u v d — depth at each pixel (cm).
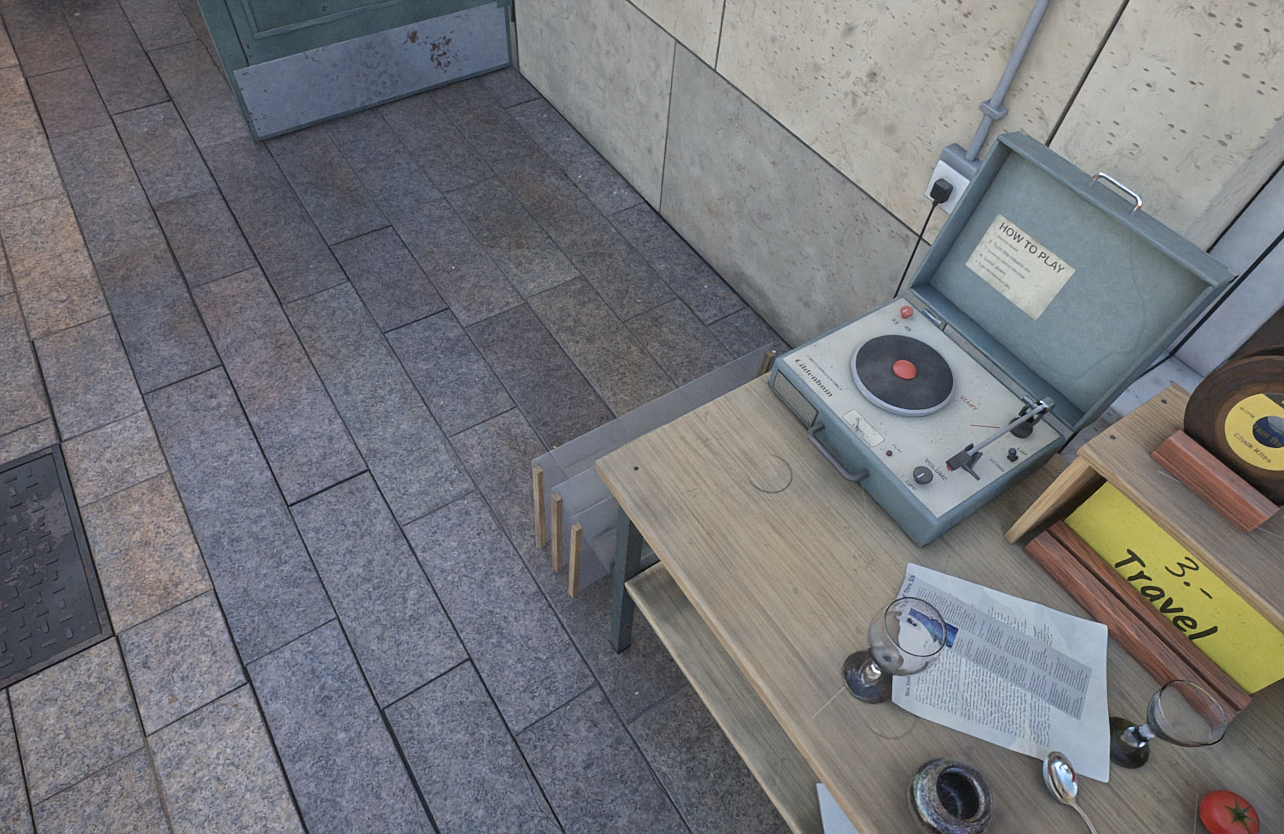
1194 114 119.5
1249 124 114.1
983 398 120.3
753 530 113.1
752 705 133.7
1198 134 120.2
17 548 184.5
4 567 181.5
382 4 271.4
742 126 212.4
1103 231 109.9
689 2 209.0
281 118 278.3
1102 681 102.8
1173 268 104.2
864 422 116.1
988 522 116.4
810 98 186.4
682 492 116.2
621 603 154.8
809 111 188.5
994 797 93.5
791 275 222.3
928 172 166.4
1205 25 113.5
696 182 243.1
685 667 136.9
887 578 109.9
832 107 181.7
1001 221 121.3
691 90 225.0
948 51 150.2
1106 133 131.8
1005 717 99.2
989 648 104.5
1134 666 104.4
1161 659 101.2
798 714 97.9
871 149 177.1
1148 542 104.4
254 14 250.1
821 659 102.3
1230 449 90.0
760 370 185.8
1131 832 92.2
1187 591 102.2
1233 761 97.8
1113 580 107.6
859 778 93.9
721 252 248.1
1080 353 117.5
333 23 266.5
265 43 258.0
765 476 118.8
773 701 98.7
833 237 200.4
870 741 96.5
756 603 106.4
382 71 288.4
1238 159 117.1
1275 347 86.3
